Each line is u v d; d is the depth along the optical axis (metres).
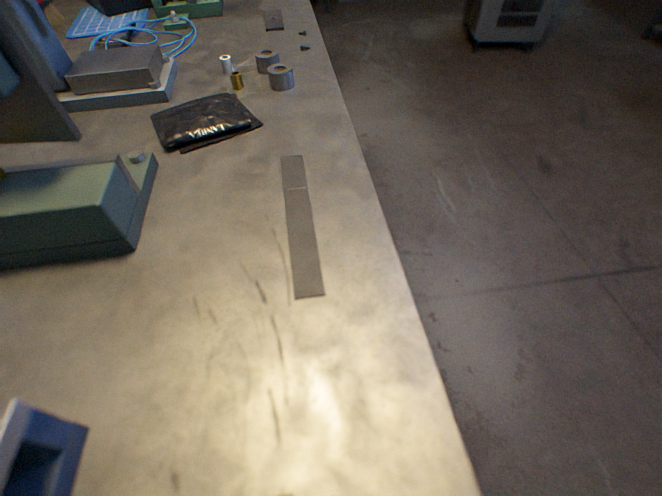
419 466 0.239
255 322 0.314
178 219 0.401
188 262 0.361
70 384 0.286
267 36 0.732
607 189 1.639
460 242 1.480
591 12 3.003
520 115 2.062
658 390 1.077
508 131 1.966
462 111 2.118
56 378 0.290
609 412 1.044
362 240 0.368
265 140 0.493
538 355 1.162
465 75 2.401
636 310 1.247
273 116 0.532
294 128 0.508
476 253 1.439
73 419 0.269
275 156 0.468
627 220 1.513
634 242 1.437
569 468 0.962
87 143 0.509
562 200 1.607
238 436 0.256
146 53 0.578
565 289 1.314
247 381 0.281
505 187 1.680
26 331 0.319
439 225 1.546
